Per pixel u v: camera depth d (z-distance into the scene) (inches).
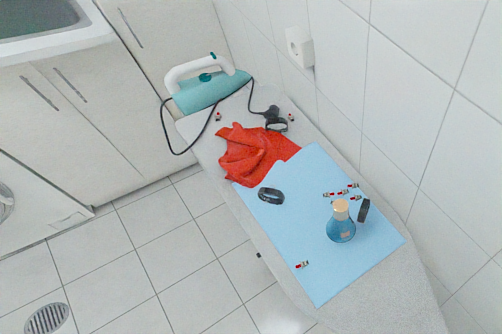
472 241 31.55
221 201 76.94
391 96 30.02
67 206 67.69
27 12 58.97
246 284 66.77
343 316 31.21
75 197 67.84
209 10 58.99
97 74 55.20
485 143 23.75
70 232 71.59
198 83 44.36
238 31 55.77
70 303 64.14
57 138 58.51
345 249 34.84
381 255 34.62
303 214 36.92
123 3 51.69
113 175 69.08
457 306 41.89
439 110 25.83
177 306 64.17
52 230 69.72
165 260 68.91
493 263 30.68
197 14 58.30
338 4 29.54
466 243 32.58
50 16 60.63
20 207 62.86
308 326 62.95
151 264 68.38
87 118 58.87
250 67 61.00
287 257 34.06
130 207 75.20
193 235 72.08
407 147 32.19
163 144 70.69
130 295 65.06
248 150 40.44
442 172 29.67
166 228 72.75
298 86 46.96
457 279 38.08
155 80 61.59
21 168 58.35
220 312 63.78
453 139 26.24
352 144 42.26
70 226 71.37
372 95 32.50
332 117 42.97
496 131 22.42
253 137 40.65
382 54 28.03
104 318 62.84
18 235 66.47
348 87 35.54
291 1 36.12
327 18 32.08
